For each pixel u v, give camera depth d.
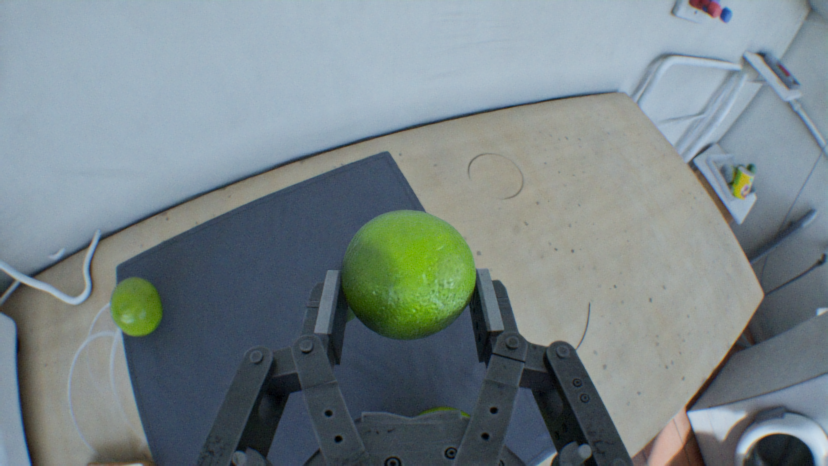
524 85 0.384
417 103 0.348
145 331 0.207
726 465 0.684
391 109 0.341
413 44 0.279
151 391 0.210
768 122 0.816
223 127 0.266
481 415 0.091
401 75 0.306
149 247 0.273
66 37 0.116
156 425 0.197
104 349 0.218
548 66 0.367
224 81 0.229
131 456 0.178
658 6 0.314
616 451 0.079
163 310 0.245
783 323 0.898
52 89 0.135
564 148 0.369
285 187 0.315
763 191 0.942
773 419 0.497
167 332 0.237
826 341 0.430
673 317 0.277
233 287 0.263
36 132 0.146
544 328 0.268
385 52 0.276
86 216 0.245
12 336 0.174
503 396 0.095
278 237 0.288
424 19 0.259
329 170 0.328
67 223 0.234
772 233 0.933
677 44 0.402
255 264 0.275
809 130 0.616
